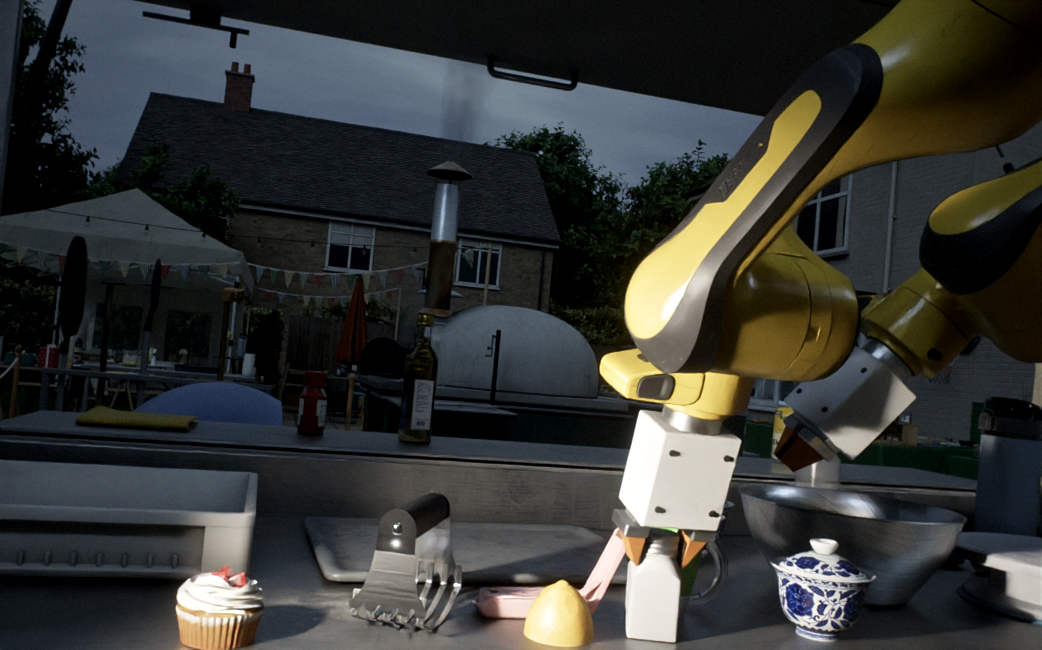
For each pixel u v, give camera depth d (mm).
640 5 1696
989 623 970
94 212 11172
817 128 523
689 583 865
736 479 1416
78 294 3072
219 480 1115
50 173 20764
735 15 1710
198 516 837
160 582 837
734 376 730
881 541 939
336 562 922
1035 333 758
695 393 730
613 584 990
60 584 802
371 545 1039
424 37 1893
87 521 809
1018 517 1225
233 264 10803
